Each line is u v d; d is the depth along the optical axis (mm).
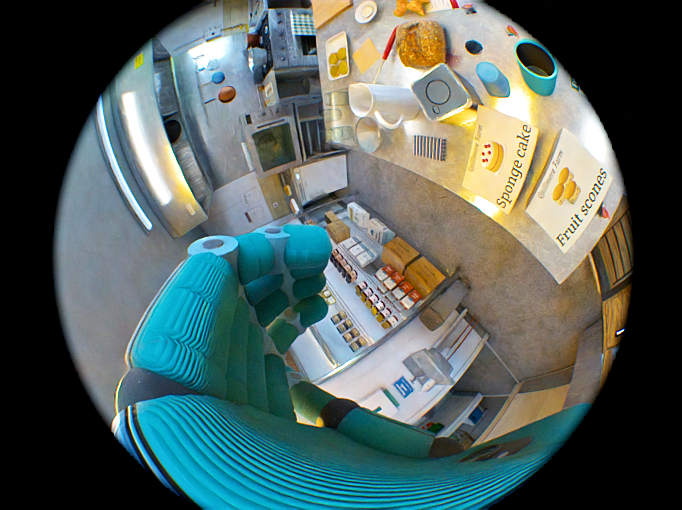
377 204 2183
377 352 1394
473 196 349
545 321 593
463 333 1373
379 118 300
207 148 1399
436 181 436
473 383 1662
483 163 216
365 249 1826
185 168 1239
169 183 846
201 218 1274
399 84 310
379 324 1577
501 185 204
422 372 1157
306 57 833
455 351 1217
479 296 1297
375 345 1073
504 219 290
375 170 1857
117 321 236
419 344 1391
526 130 98
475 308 1387
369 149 535
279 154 1990
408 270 1598
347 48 289
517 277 848
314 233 54
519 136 118
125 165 369
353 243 1891
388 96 267
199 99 859
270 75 885
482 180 237
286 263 51
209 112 1082
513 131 122
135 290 472
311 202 3037
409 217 1780
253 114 1093
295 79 1325
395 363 1304
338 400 55
